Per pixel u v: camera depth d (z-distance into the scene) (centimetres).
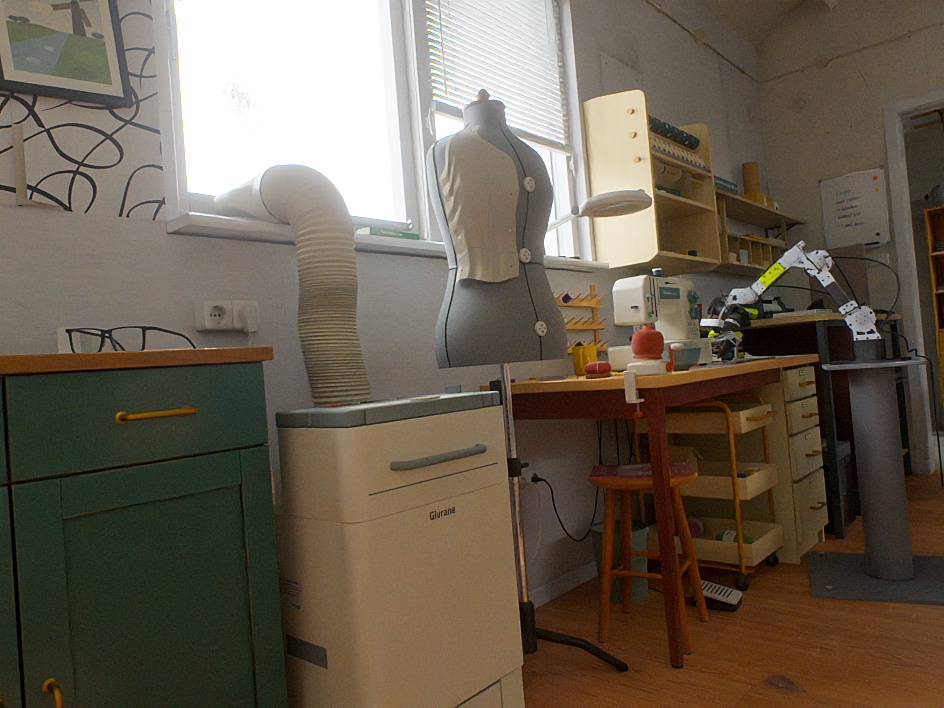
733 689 158.3
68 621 90.0
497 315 155.2
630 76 300.0
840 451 285.4
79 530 92.5
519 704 136.2
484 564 131.6
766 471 232.9
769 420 239.0
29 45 124.0
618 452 266.4
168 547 101.2
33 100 125.4
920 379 377.7
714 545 226.6
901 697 149.0
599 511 254.3
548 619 210.3
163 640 99.6
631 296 207.7
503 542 136.3
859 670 162.5
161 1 148.2
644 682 165.1
